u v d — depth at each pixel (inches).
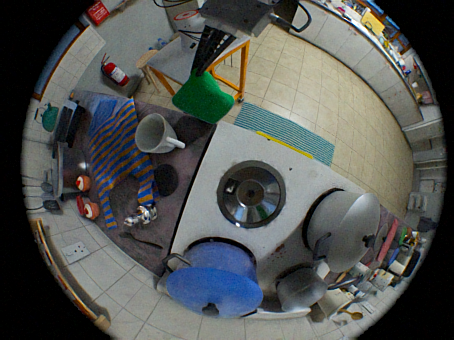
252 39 54.39
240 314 6.73
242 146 13.59
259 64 52.61
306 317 8.69
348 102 51.34
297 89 51.51
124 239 12.95
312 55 53.77
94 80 25.06
